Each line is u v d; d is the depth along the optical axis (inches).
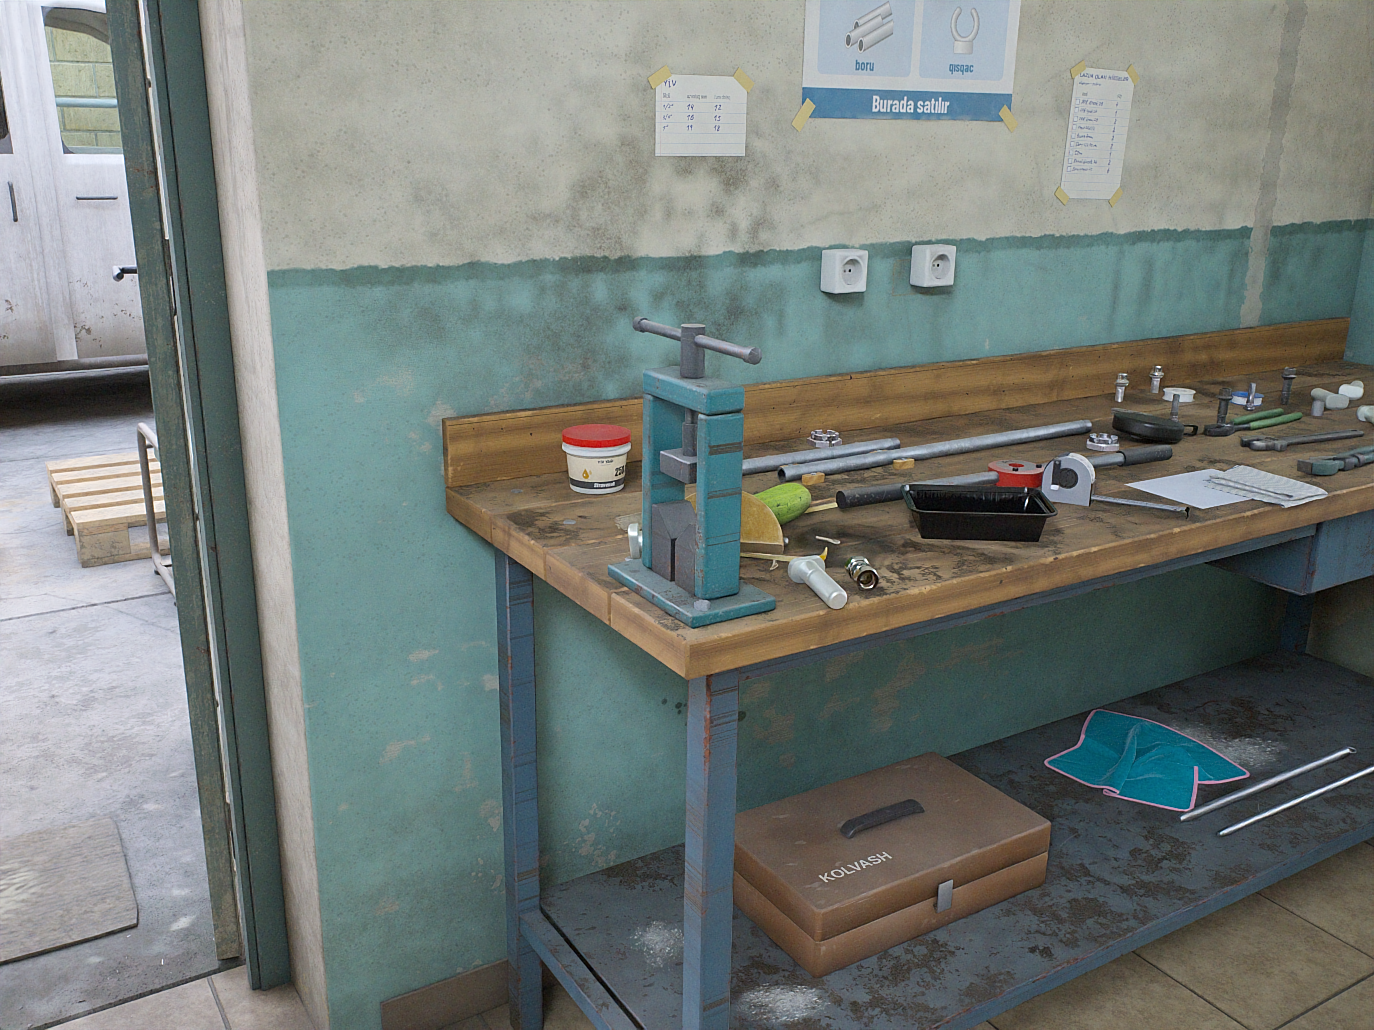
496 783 72.12
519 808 69.11
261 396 62.12
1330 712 97.02
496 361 65.15
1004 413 83.08
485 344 64.57
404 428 63.45
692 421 48.08
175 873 89.22
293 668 64.98
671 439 50.05
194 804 98.15
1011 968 66.88
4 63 192.90
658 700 76.82
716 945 52.71
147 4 60.31
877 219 75.94
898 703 88.35
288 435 60.42
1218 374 95.81
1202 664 107.22
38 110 197.05
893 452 69.76
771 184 71.24
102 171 202.75
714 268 70.71
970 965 67.06
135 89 64.04
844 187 74.00
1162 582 101.08
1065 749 90.53
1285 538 67.76
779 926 67.88
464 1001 74.71
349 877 68.65
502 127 62.01
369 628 65.34
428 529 65.63
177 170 62.60
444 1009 74.08
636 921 70.29
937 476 67.84
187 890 87.29
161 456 69.56
